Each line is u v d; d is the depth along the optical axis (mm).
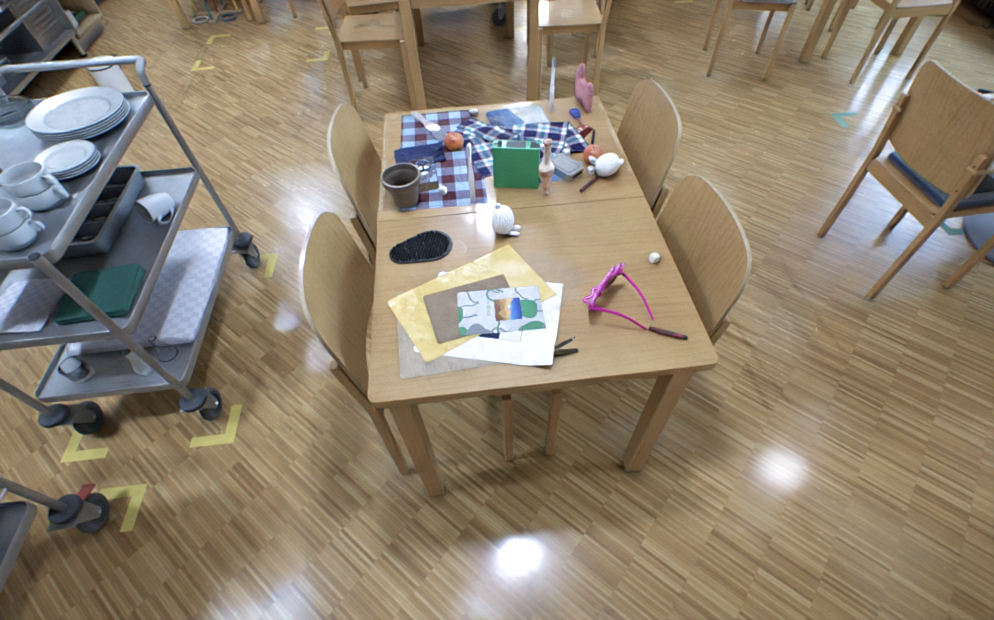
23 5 3310
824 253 2331
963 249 2326
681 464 1724
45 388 1670
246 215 2596
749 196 2596
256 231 2517
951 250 2324
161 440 1824
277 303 2219
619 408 1861
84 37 3854
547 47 3701
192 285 1909
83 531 1565
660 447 1764
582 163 1530
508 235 1381
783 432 1788
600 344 1148
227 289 2278
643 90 1652
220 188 2742
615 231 1381
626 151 1804
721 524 1600
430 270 1305
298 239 2473
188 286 1906
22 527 1344
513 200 1473
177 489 1711
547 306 1219
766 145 2872
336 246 1310
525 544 1576
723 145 2882
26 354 2078
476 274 1290
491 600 1482
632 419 1833
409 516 1637
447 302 1231
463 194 1495
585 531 1596
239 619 1467
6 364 2049
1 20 3274
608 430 1808
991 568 1504
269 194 2699
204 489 1709
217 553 1581
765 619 1437
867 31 3742
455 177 1547
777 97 3193
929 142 1755
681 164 2779
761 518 1608
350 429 1834
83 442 1827
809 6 3965
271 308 2202
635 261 1308
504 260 1319
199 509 1667
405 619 1457
